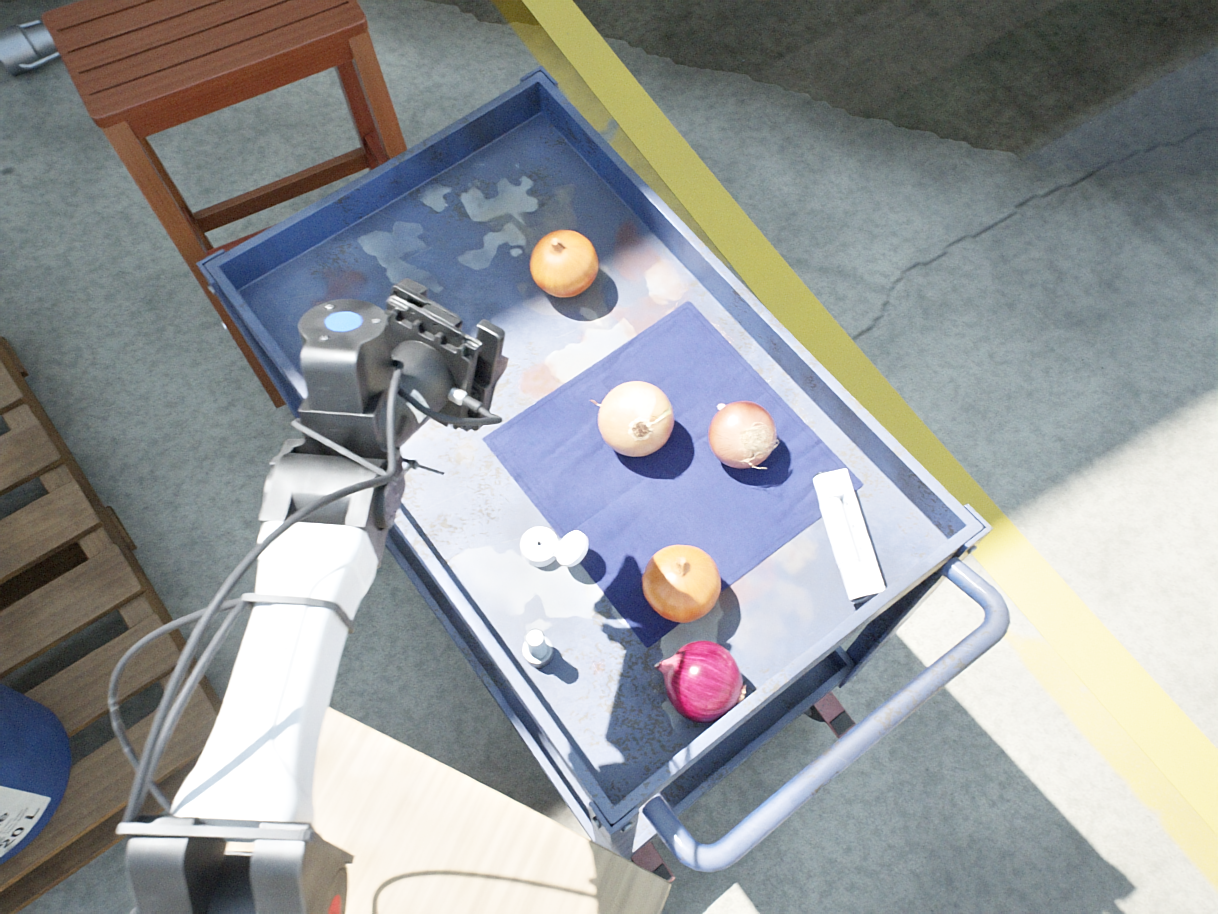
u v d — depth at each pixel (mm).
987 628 1052
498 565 1143
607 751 1061
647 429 1129
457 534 1159
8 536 1840
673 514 1163
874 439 1152
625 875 980
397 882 981
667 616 1071
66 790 1669
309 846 566
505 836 995
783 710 1678
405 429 760
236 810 571
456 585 1135
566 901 972
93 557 1822
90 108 1543
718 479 1180
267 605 636
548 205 1340
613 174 1321
